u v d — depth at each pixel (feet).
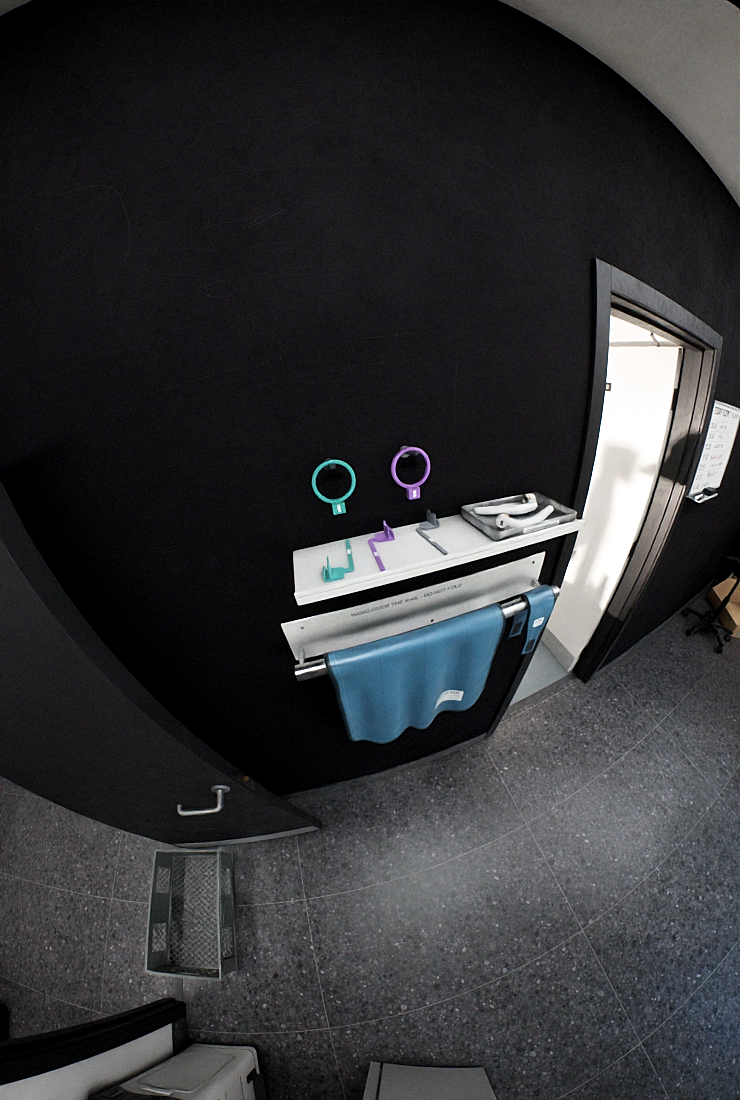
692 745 3.125
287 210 0.791
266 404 1.284
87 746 1.251
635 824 2.557
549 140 0.594
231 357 1.120
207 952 1.830
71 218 0.487
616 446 3.478
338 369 1.277
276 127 0.515
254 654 2.117
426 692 2.258
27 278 0.549
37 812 3.048
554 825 3.081
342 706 2.164
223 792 1.877
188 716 2.368
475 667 2.286
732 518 4.276
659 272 1.120
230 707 2.414
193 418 1.216
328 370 1.269
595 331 1.346
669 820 2.325
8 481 0.987
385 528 1.713
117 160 0.404
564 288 1.192
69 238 0.540
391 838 3.497
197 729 2.515
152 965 1.340
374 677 2.034
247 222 0.784
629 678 4.918
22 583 0.704
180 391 1.131
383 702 2.197
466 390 1.472
